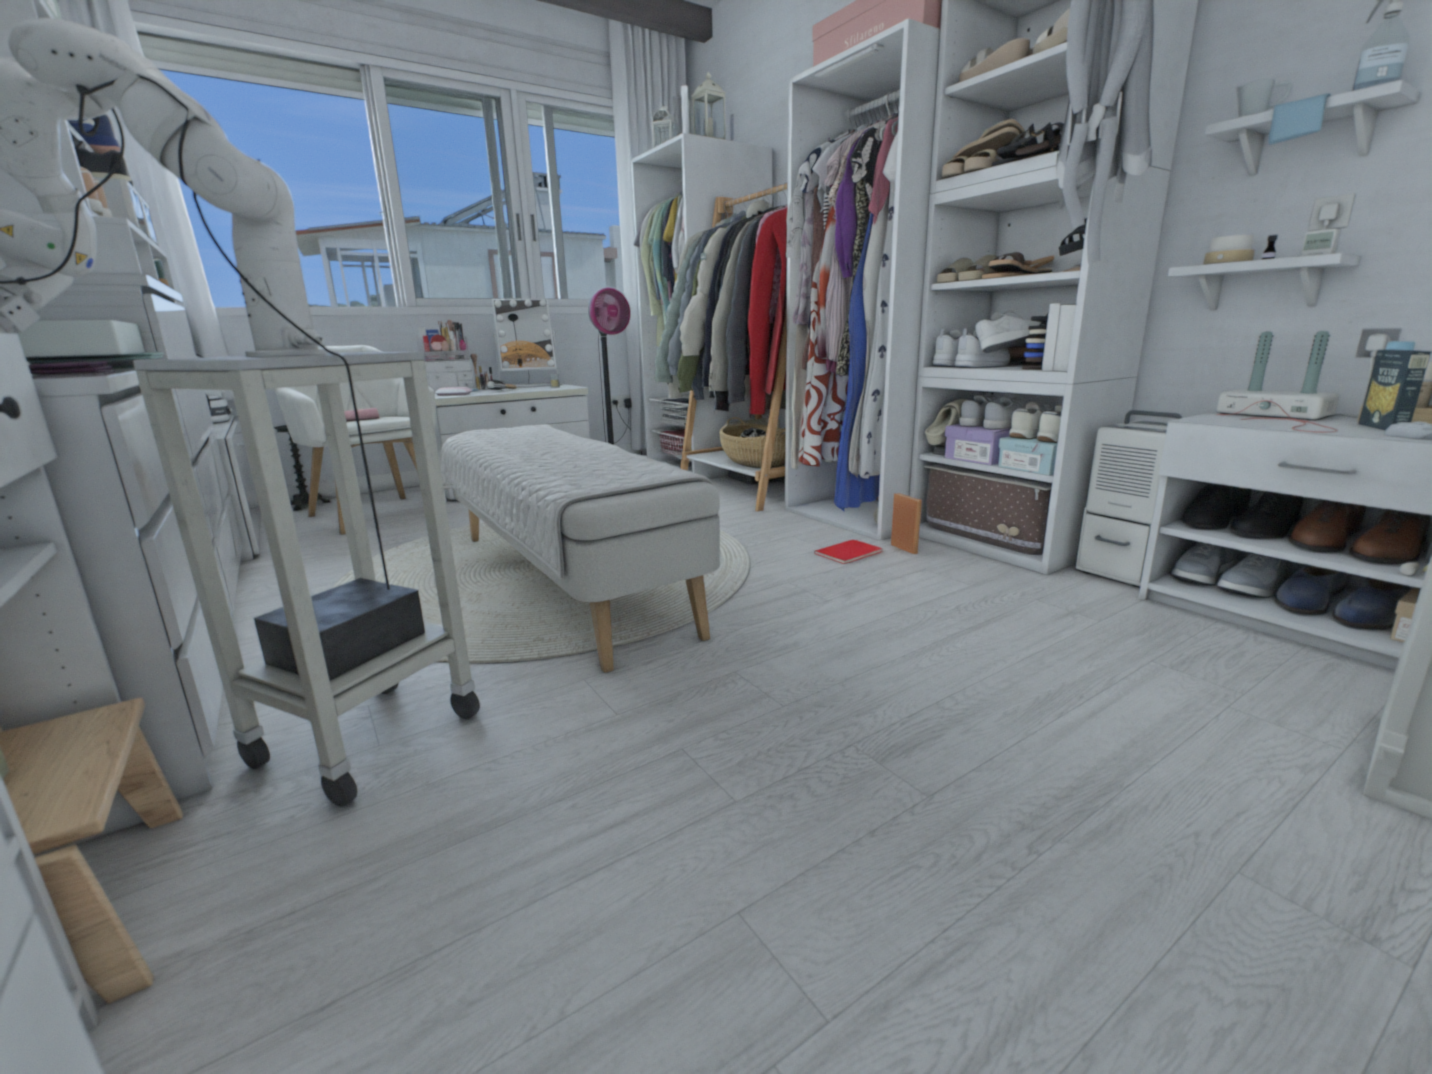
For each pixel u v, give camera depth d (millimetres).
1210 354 2083
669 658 1703
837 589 2126
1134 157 1682
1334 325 1830
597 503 1536
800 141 2643
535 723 1432
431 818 1156
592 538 1507
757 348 2896
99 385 1029
